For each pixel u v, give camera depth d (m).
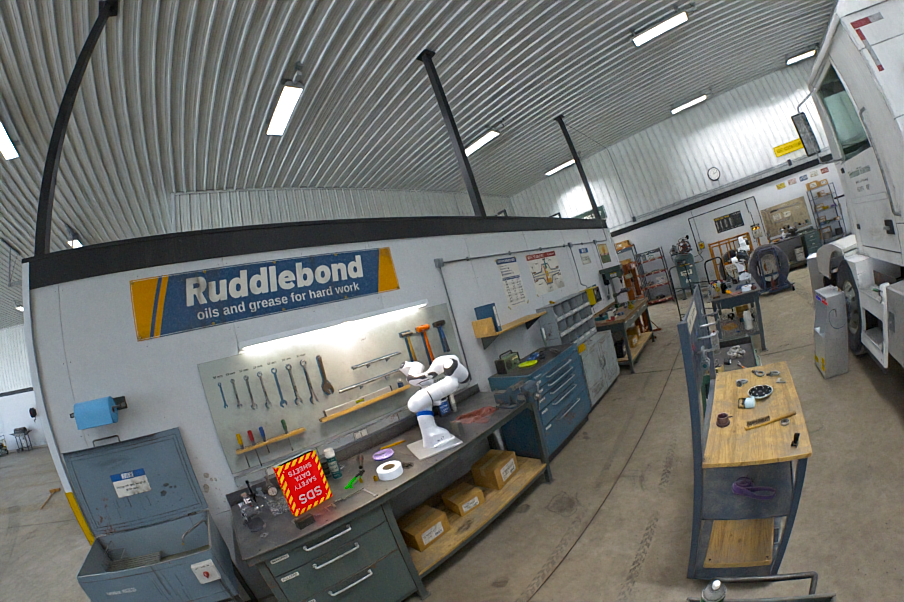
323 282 2.394
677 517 1.430
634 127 8.310
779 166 5.542
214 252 1.888
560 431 2.931
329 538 1.268
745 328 3.241
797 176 5.162
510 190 12.296
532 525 1.971
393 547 1.479
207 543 1.299
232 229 1.993
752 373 1.339
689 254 7.732
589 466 2.494
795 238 5.554
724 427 1.059
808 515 0.698
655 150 8.401
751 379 1.289
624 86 5.930
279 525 1.291
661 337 5.487
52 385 0.978
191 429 1.549
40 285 1.015
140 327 1.486
